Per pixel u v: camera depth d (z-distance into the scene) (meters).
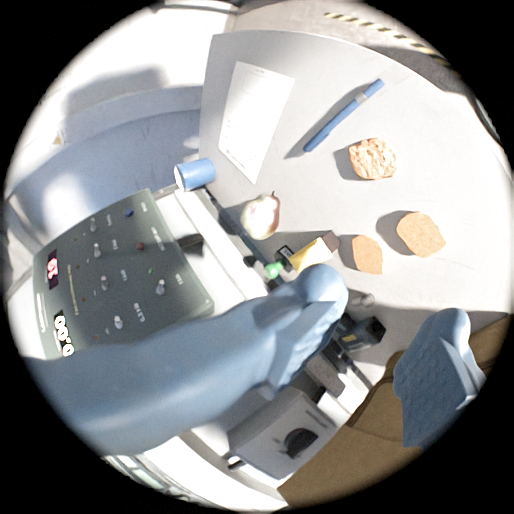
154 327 0.219
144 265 0.265
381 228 0.182
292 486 0.067
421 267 0.152
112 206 0.306
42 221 0.788
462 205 0.088
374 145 0.139
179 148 1.640
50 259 0.190
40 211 0.720
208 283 0.372
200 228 0.402
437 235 0.120
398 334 0.209
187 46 0.721
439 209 0.113
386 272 0.198
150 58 0.637
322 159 0.204
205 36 0.702
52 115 0.340
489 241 0.065
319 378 0.278
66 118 0.472
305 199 0.260
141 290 0.242
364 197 0.184
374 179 0.160
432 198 0.116
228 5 0.436
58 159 0.656
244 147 0.304
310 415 0.198
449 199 0.099
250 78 0.203
